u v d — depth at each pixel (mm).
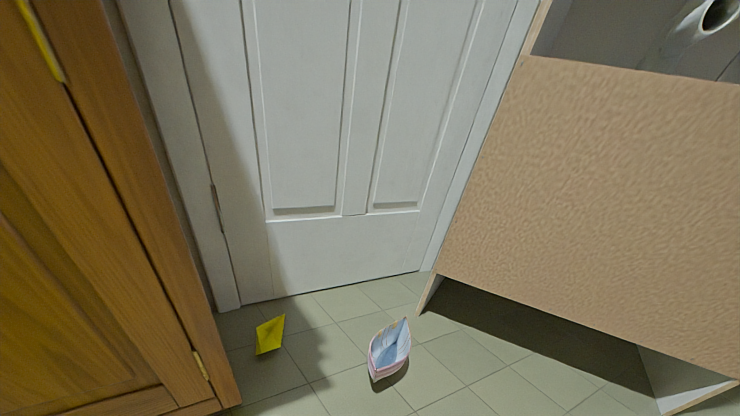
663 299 542
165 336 317
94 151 189
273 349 677
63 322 255
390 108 595
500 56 629
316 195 652
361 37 487
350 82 530
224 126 482
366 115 580
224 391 440
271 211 630
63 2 145
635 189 465
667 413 685
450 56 580
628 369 807
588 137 452
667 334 576
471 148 770
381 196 742
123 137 190
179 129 454
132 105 182
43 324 248
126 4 348
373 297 898
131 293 265
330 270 838
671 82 383
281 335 692
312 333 737
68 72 161
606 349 864
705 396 621
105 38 159
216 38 407
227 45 417
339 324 778
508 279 653
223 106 463
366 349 721
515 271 635
